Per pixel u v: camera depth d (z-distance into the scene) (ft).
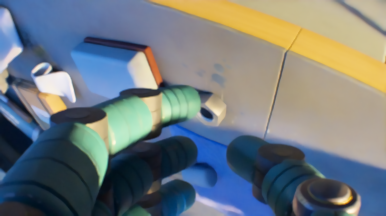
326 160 0.965
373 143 0.799
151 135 0.614
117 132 0.492
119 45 1.118
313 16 1.043
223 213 1.776
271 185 0.578
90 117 0.456
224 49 0.888
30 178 0.268
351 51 0.799
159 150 0.656
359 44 0.952
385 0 1.158
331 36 0.973
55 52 1.540
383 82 0.726
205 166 1.408
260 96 0.940
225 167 1.360
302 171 0.556
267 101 0.937
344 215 0.409
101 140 0.432
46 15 1.327
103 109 0.500
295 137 0.977
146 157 0.622
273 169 0.598
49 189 0.267
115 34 1.128
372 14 1.076
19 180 0.264
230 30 0.829
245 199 1.479
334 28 1.002
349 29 1.003
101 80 1.187
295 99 0.867
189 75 1.059
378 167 0.846
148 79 1.098
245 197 1.463
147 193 0.644
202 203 1.840
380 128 0.750
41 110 2.151
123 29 1.081
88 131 0.420
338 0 1.125
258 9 1.061
